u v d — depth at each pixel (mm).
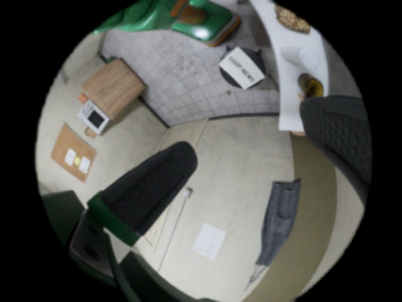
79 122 485
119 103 803
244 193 678
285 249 277
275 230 388
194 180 967
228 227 587
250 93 850
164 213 894
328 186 284
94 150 793
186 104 1334
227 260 421
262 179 660
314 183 390
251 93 845
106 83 531
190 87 1034
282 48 76
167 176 54
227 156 932
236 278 280
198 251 547
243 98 947
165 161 56
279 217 426
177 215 831
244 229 526
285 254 249
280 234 357
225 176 833
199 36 307
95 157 822
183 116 1614
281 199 491
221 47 480
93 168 789
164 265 518
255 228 493
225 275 330
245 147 884
